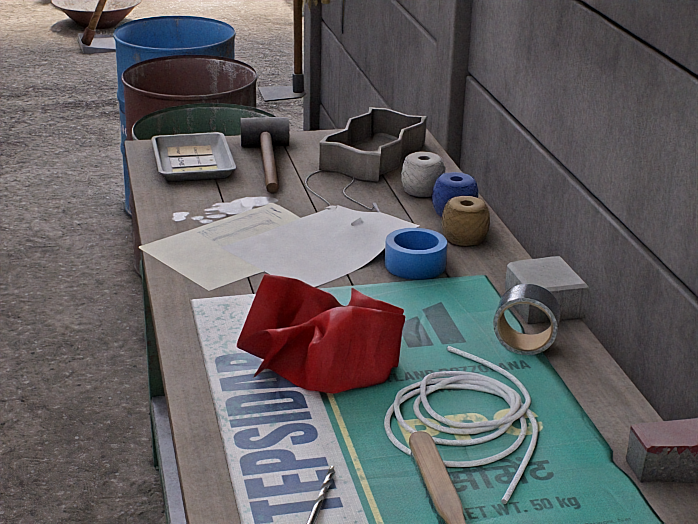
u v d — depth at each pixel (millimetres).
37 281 3680
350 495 1478
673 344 1805
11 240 3932
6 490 2759
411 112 3133
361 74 3653
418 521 1436
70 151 4646
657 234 1833
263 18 6429
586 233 2088
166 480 2480
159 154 2438
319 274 2011
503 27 2416
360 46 3631
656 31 1775
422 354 1783
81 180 4393
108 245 3915
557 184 2199
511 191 2439
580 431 1613
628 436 1608
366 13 3525
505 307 1763
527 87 2314
